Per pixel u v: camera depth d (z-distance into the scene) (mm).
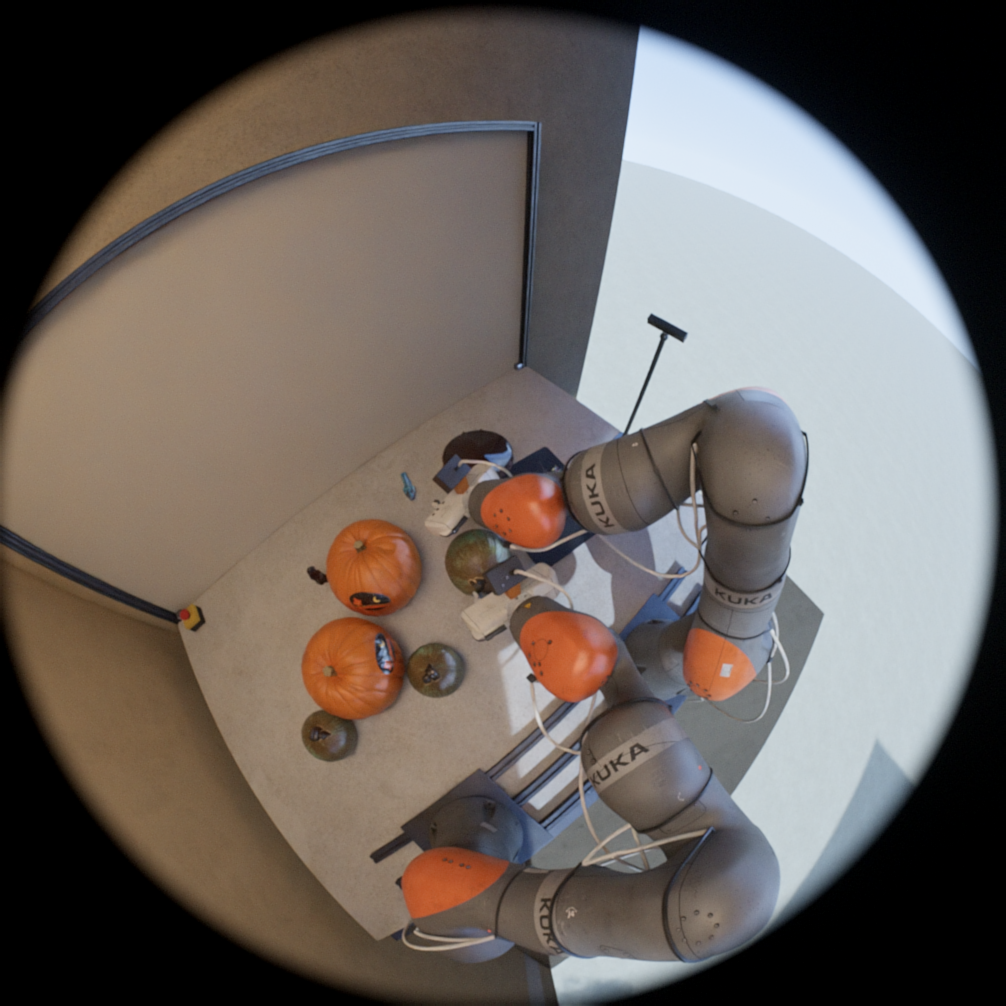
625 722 344
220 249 449
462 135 570
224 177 363
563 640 455
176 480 701
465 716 845
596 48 478
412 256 793
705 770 292
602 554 1071
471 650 936
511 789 742
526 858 612
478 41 372
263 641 926
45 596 436
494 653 931
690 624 679
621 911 181
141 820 330
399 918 520
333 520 1138
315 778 732
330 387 924
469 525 1125
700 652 491
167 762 543
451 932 262
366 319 850
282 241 535
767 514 265
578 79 577
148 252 337
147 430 562
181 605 934
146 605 778
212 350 588
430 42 335
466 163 647
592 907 209
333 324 789
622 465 423
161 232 331
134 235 285
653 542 1086
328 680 712
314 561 1064
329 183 499
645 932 147
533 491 573
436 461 1250
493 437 1220
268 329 665
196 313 503
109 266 291
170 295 431
